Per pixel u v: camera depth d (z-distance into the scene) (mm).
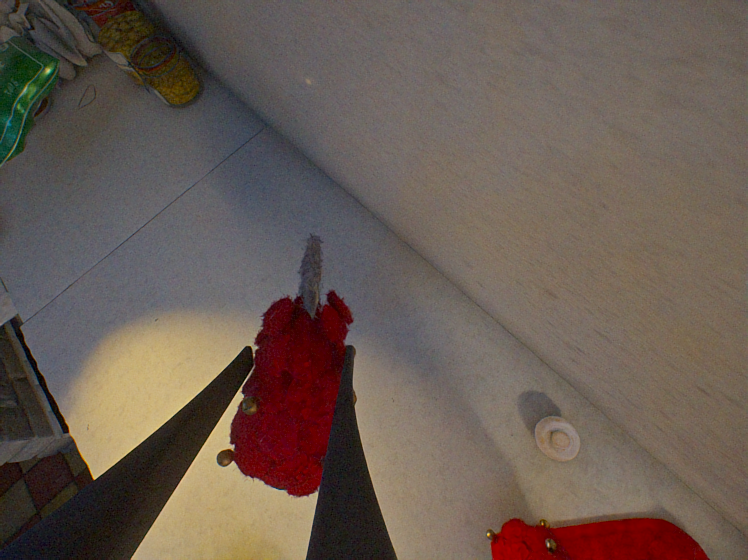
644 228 174
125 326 525
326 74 314
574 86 148
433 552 381
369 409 439
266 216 561
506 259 310
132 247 575
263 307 507
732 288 161
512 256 298
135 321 526
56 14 661
